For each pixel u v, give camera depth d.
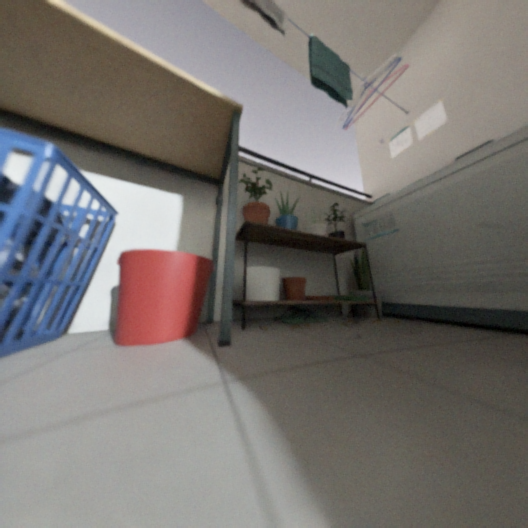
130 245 0.709
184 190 0.860
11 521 0.106
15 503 0.114
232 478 0.119
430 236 0.880
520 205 0.674
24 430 0.171
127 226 0.722
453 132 1.205
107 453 0.140
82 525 0.101
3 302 0.405
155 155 0.767
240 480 0.118
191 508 0.105
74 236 0.475
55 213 0.409
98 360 0.330
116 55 0.474
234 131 0.558
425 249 0.892
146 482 0.119
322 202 1.290
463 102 1.188
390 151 1.558
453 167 0.844
